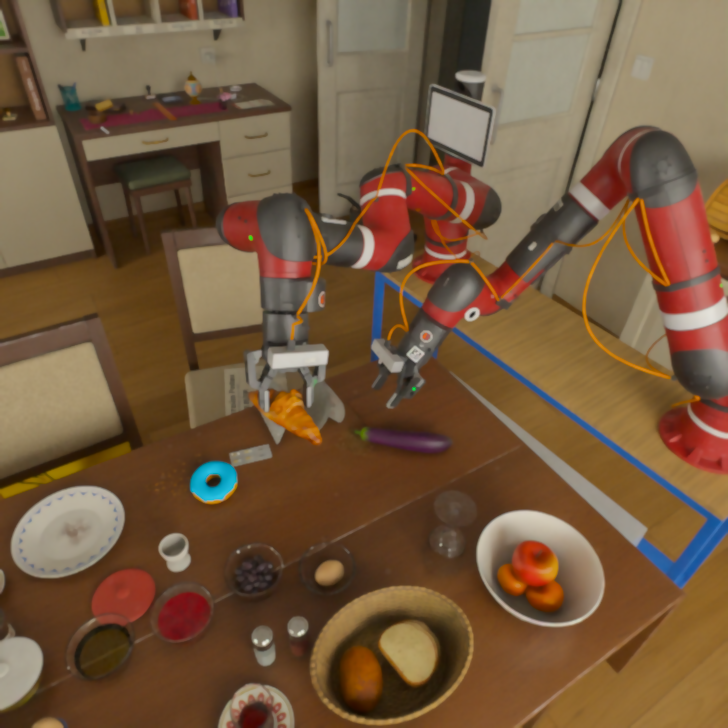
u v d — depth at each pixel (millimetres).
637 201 960
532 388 1538
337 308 3033
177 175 3190
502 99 2189
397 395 1244
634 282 2663
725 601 1863
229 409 1763
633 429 1392
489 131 1513
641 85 2337
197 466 1246
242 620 995
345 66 3233
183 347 2738
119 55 3079
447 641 963
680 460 1322
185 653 949
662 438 1367
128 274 3205
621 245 2659
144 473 1227
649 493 2184
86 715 875
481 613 1021
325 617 1005
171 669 930
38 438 1388
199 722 874
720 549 2010
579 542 1047
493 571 1060
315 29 3546
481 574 980
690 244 957
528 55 2222
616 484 2211
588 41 2343
